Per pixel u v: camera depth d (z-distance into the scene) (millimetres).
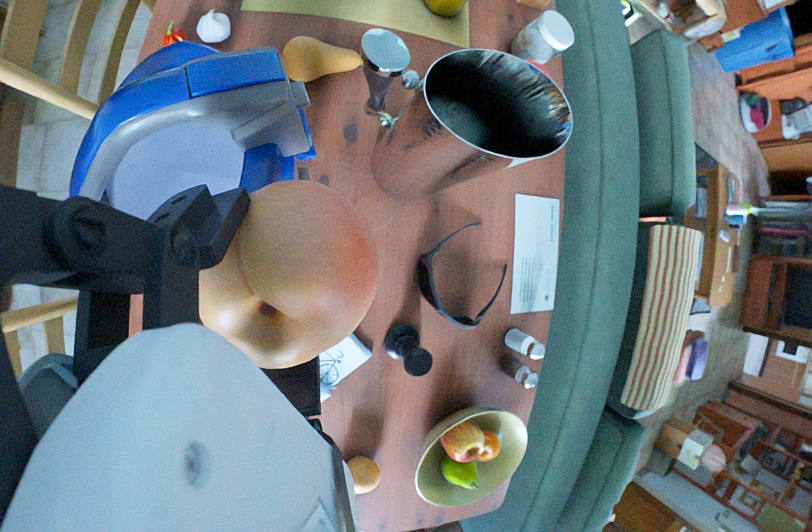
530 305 526
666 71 447
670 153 479
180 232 57
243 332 97
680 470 1994
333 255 95
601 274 524
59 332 373
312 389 121
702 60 1751
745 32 1418
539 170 499
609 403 626
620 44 472
